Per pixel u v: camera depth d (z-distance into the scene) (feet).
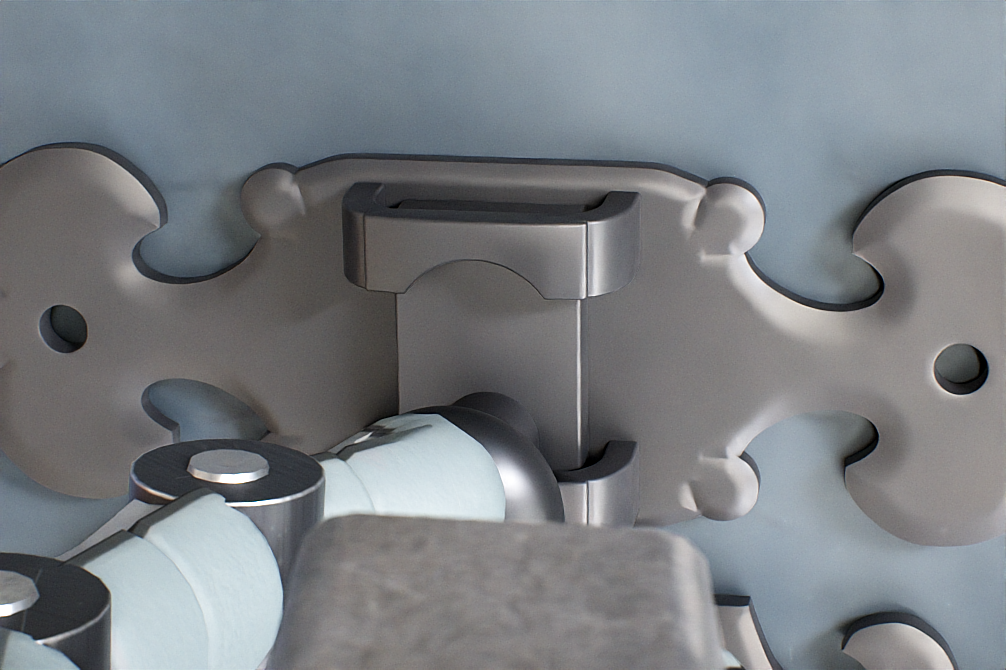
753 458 0.820
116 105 0.821
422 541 0.267
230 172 0.821
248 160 0.819
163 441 0.843
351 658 0.236
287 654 0.240
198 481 0.546
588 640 0.244
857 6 0.766
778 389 0.795
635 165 0.785
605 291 0.760
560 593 0.255
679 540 0.274
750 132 0.785
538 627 0.246
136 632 0.487
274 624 0.535
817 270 0.795
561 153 0.798
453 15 0.790
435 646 0.240
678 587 0.260
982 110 0.769
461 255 0.756
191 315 0.824
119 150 0.826
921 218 0.769
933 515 0.799
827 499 0.820
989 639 0.825
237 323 0.822
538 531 0.272
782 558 0.829
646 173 0.782
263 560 0.531
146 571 0.500
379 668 0.234
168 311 0.825
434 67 0.797
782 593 0.833
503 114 0.798
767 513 0.825
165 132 0.821
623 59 0.785
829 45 0.772
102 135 0.825
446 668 0.235
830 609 0.832
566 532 0.272
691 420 0.804
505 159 0.795
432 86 0.799
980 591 0.820
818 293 0.798
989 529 0.799
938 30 0.764
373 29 0.797
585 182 0.785
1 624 0.459
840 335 0.786
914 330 0.781
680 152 0.791
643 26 0.780
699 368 0.798
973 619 0.824
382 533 0.269
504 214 0.759
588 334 0.801
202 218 0.828
